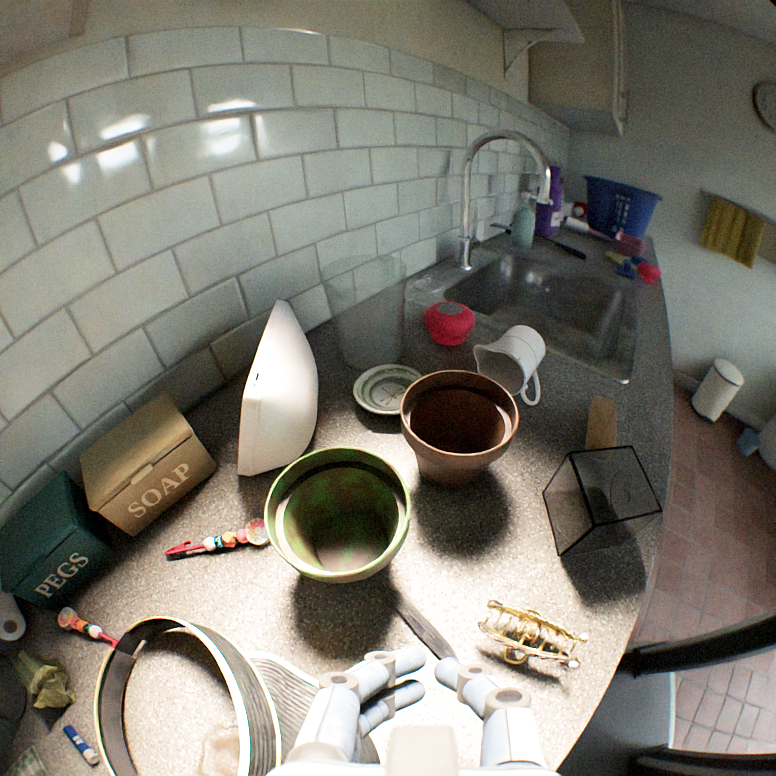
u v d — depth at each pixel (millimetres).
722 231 918
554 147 1147
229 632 213
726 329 1207
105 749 72
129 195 236
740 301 1056
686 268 1247
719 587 703
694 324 1373
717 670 448
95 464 260
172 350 372
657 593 798
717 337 1279
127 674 157
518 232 873
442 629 217
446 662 131
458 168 672
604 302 734
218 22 171
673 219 1152
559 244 891
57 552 191
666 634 663
